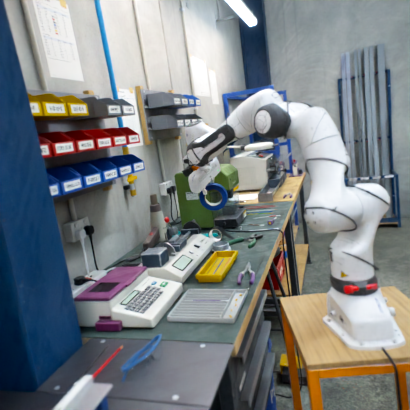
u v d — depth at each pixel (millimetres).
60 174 1318
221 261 1563
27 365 1058
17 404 891
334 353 999
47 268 992
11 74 937
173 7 2788
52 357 991
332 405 1988
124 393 863
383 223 4600
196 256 1569
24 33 1410
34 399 897
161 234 1976
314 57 4807
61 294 1033
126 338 1092
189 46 3046
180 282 1391
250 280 1319
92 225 1679
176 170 2607
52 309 1000
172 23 2746
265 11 4869
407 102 4615
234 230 2027
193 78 3076
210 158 1481
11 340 1056
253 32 4878
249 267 1447
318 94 4880
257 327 1390
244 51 4952
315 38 4762
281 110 1127
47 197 1010
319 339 1066
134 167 1641
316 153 1072
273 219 2055
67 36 1631
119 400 843
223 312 1126
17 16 1388
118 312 1136
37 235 968
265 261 1519
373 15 4539
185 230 1803
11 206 901
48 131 1417
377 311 1025
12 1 1375
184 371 905
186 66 2948
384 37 4550
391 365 964
